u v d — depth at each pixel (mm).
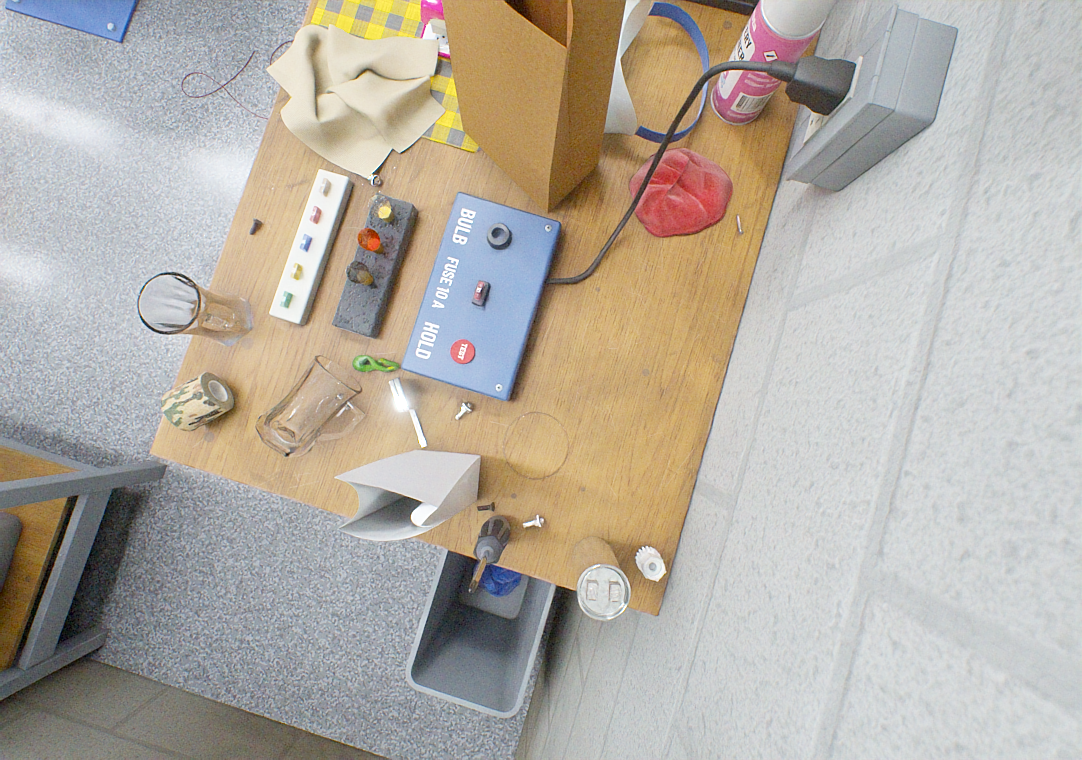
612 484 600
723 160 629
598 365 611
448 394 610
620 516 597
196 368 615
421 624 1074
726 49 640
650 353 612
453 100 635
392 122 615
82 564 1314
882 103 344
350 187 624
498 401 609
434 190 629
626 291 618
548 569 594
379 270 597
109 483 1310
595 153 593
